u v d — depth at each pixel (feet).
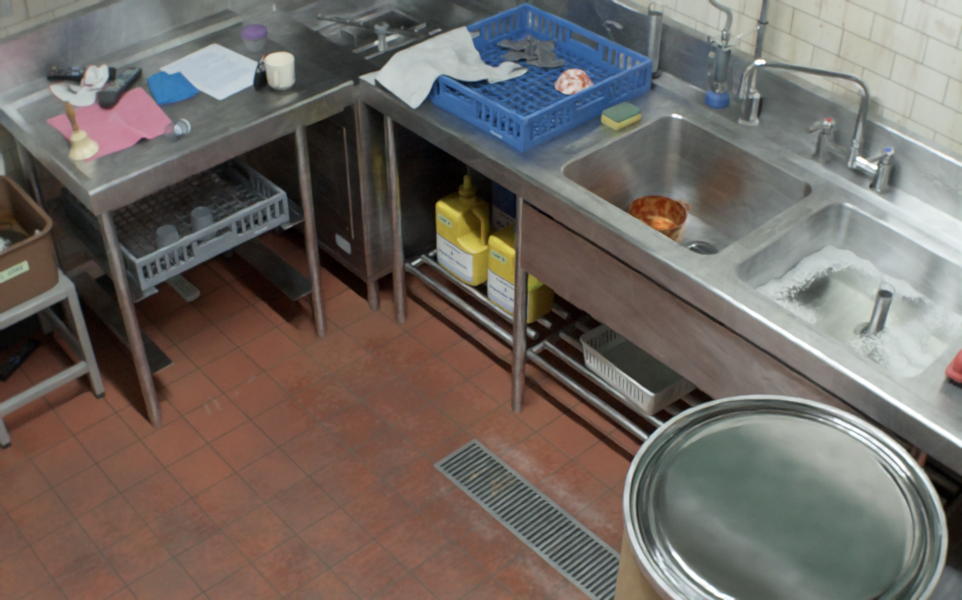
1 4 8.945
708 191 10.170
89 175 9.234
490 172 9.471
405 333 12.049
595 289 9.262
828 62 9.171
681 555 6.163
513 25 11.375
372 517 10.142
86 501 10.182
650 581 6.090
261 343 11.896
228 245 10.552
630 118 9.844
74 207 10.670
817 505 6.435
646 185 10.362
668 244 8.463
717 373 8.578
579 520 10.151
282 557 9.772
